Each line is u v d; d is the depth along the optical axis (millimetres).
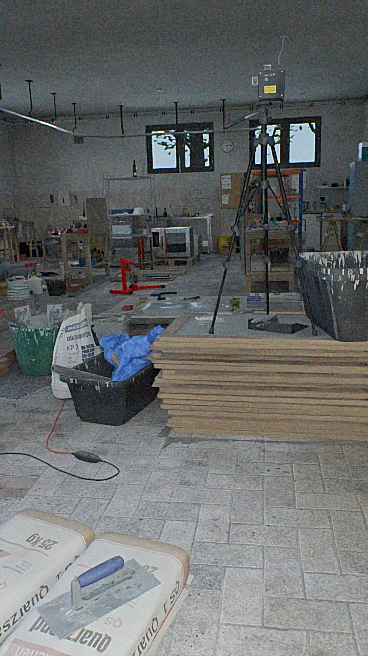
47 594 1347
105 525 2006
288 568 1740
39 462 2519
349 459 2452
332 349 2512
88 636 1199
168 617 1468
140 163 12663
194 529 1964
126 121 12494
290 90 10555
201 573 1730
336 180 12126
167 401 2783
